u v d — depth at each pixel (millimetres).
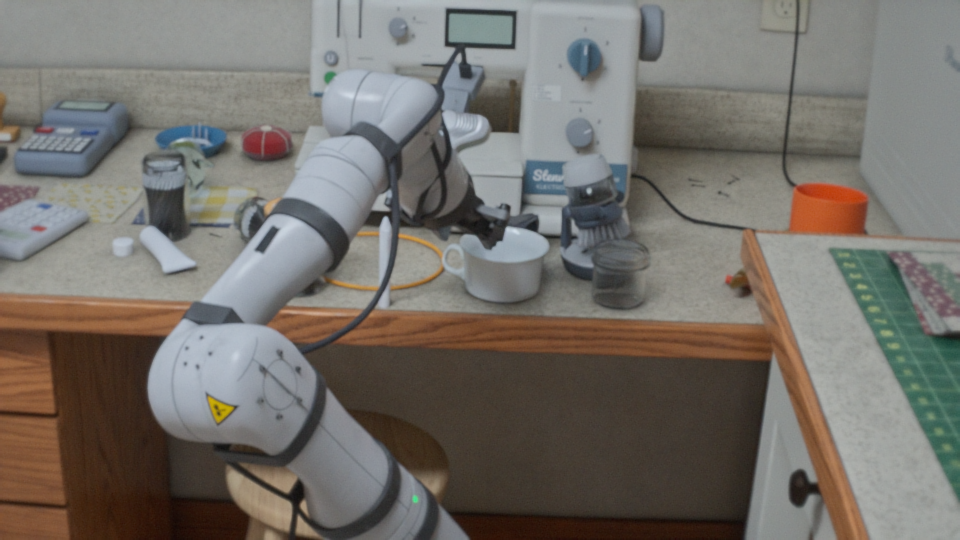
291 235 1223
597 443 2424
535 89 1809
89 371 1903
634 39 1782
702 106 2170
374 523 1229
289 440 1141
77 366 1841
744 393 2379
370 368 2381
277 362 1126
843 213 1665
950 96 1732
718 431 2408
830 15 2124
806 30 2132
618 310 1681
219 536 2506
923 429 1158
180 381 1125
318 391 1166
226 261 1772
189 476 2475
